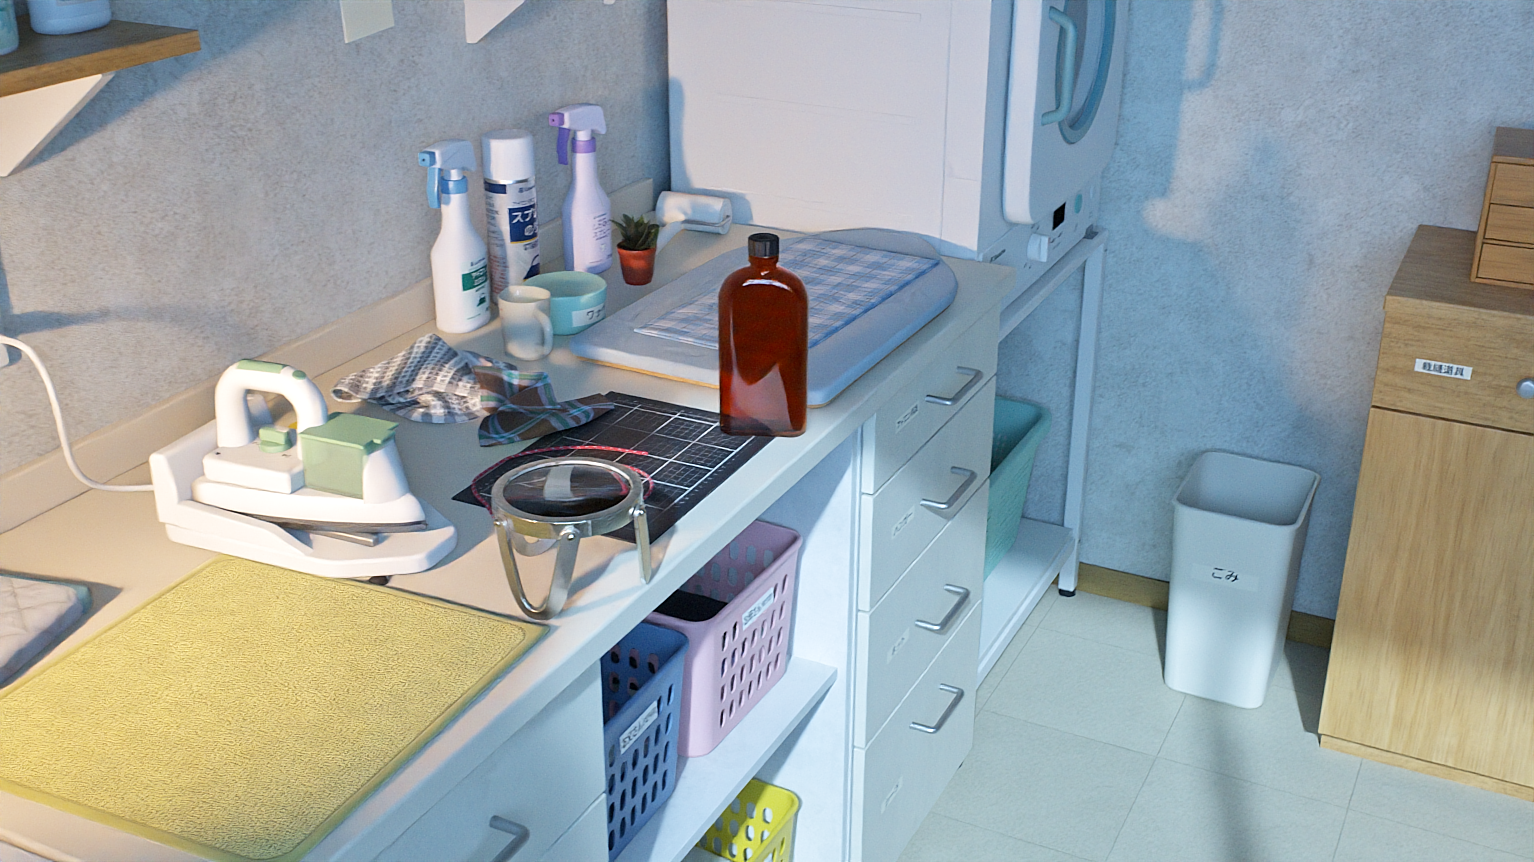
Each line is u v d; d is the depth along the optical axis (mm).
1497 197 2333
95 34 1379
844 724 2099
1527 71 2514
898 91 2284
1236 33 2686
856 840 2185
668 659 1791
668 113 2527
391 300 1980
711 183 2472
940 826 2513
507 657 1332
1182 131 2782
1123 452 3042
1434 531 2438
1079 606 3126
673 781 1814
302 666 1319
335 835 1131
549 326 2011
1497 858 2455
